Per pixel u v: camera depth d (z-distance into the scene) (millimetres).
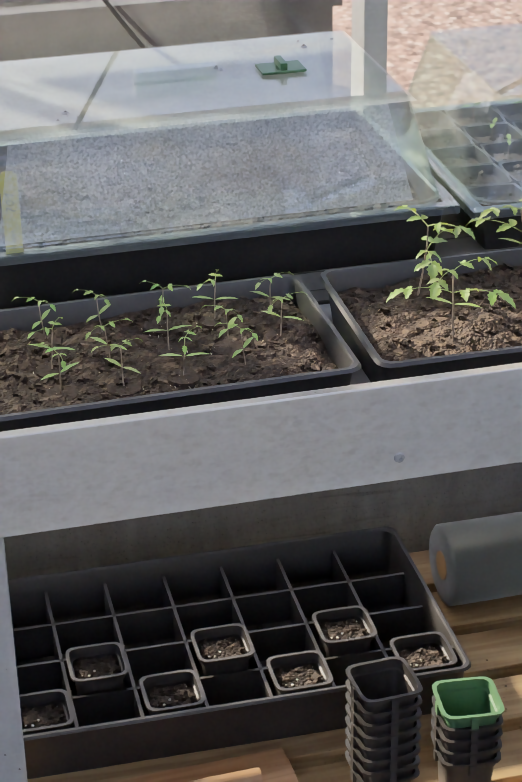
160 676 2139
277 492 1621
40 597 2336
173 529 2521
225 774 1978
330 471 1625
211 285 1782
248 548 2380
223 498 1610
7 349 1695
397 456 1633
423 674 2131
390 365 1626
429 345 1674
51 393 1616
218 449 1585
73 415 1571
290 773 2061
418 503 2606
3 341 1708
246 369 1643
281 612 2338
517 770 2082
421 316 1747
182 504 1602
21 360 1676
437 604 2258
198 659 2170
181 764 2100
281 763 2076
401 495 2592
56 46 4479
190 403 1597
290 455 1607
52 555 2491
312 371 1640
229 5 4521
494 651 2286
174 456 1577
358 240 1918
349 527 2595
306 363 1645
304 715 2125
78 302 1752
